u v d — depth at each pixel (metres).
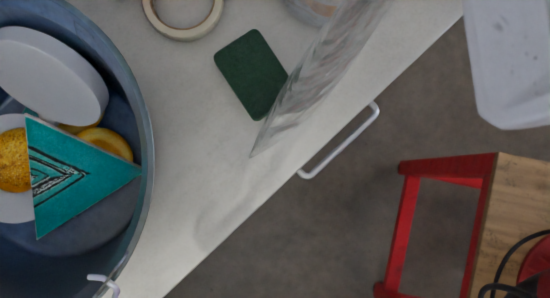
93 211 0.701
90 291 0.483
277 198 1.586
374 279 1.579
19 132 0.647
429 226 1.584
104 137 0.661
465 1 0.245
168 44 0.715
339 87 0.713
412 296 1.456
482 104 0.242
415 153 1.591
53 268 0.656
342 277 1.579
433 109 1.595
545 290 0.536
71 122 0.628
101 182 0.661
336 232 1.583
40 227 0.654
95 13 0.716
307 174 0.800
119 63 0.475
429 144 1.592
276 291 1.577
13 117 0.673
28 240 0.700
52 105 0.609
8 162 0.637
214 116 0.712
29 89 0.596
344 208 1.585
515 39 0.227
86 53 0.568
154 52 0.714
